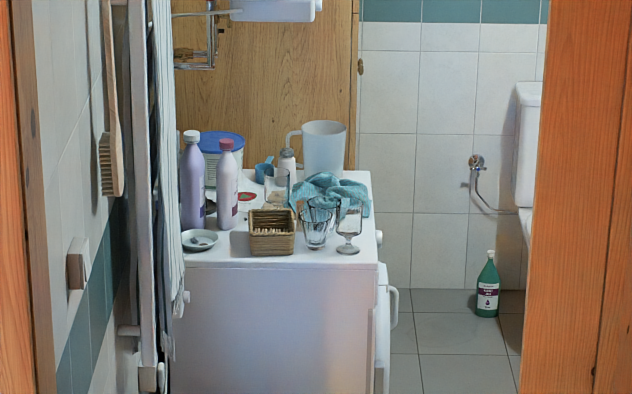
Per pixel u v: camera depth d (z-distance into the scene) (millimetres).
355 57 3880
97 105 2625
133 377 3219
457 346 4801
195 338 3501
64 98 2275
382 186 5042
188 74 3897
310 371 3538
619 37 1965
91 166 2564
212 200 3720
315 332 3496
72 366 2381
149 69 2897
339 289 3451
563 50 1972
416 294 5154
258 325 3488
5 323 1951
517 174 4841
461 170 5020
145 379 3310
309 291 3453
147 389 3321
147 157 2781
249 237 3431
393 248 5136
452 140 4976
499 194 5056
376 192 5051
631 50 1973
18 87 1841
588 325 2138
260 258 3433
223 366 3532
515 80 4893
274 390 3559
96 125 2617
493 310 4982
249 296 3458
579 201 2060
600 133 2020
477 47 4847
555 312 2129
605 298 2121
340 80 3906
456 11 4797
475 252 5143
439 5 4788
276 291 3453
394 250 5139
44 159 2112
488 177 5031
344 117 3947
